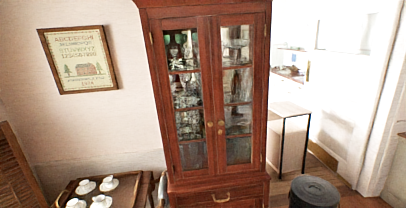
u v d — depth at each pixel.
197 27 0.948
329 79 2.188
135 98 1.352
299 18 3.583
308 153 2.689
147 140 1.474
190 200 1.261
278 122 2.365
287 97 3.490
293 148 2.179
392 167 1.807
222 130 1.161
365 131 1.808
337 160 2.200
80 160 1.435
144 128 1.438
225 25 0.960
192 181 1.268
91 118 1.366
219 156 1.223
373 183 1.898
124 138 1.447
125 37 1.212
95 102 1.330
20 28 1.132
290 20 3.868
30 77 1.229
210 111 1.110
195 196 1.254
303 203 1.353
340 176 2.181
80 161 1.451
